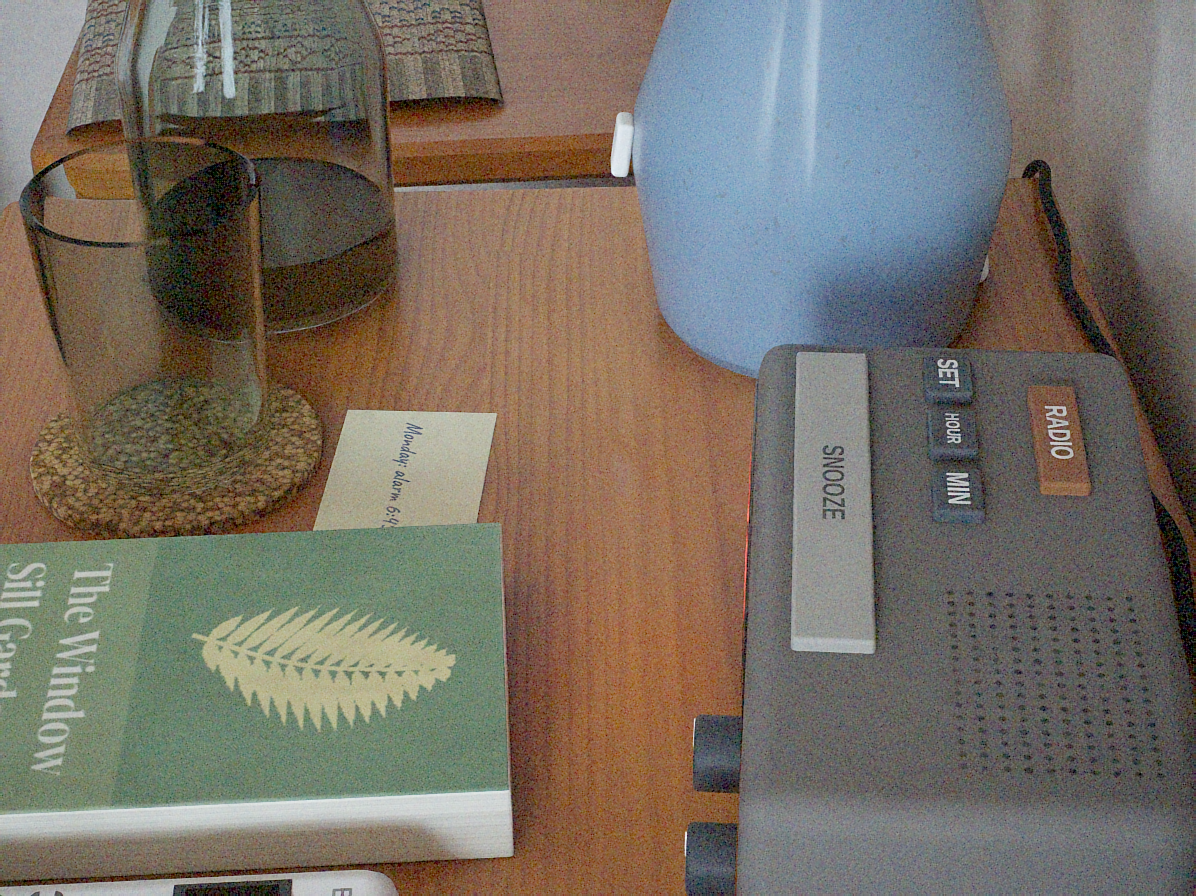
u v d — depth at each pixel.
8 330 0.797
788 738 0.503
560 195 0.877
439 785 0.562
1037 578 0.551
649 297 0.810
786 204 0.709
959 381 0.619
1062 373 0.629
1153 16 0.803
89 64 1.333
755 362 0.754
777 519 0.573
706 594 0.665
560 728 0.616
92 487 0.706
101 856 0.566
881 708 0.511
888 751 0.499
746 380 0.763
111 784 0.564
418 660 0.603
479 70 1.315
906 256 0.723
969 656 0.526
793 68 0.697
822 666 0.524
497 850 0.572
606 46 1.359
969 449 0.592
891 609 0.541
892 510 0.575
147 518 0.692
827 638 0.527
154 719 0.585
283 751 0.574
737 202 0.715
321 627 0.616
